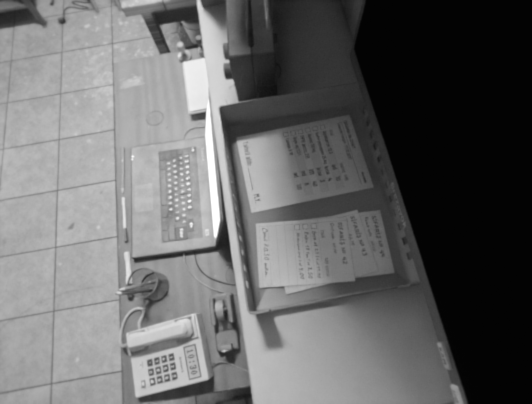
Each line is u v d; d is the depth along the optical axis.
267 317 0.535
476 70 0.213
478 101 0.216
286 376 0.507
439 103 0.261
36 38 2.315
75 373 1.633
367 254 0.553
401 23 0.297
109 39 2.284
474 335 0.271
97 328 1.695
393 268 0.545
